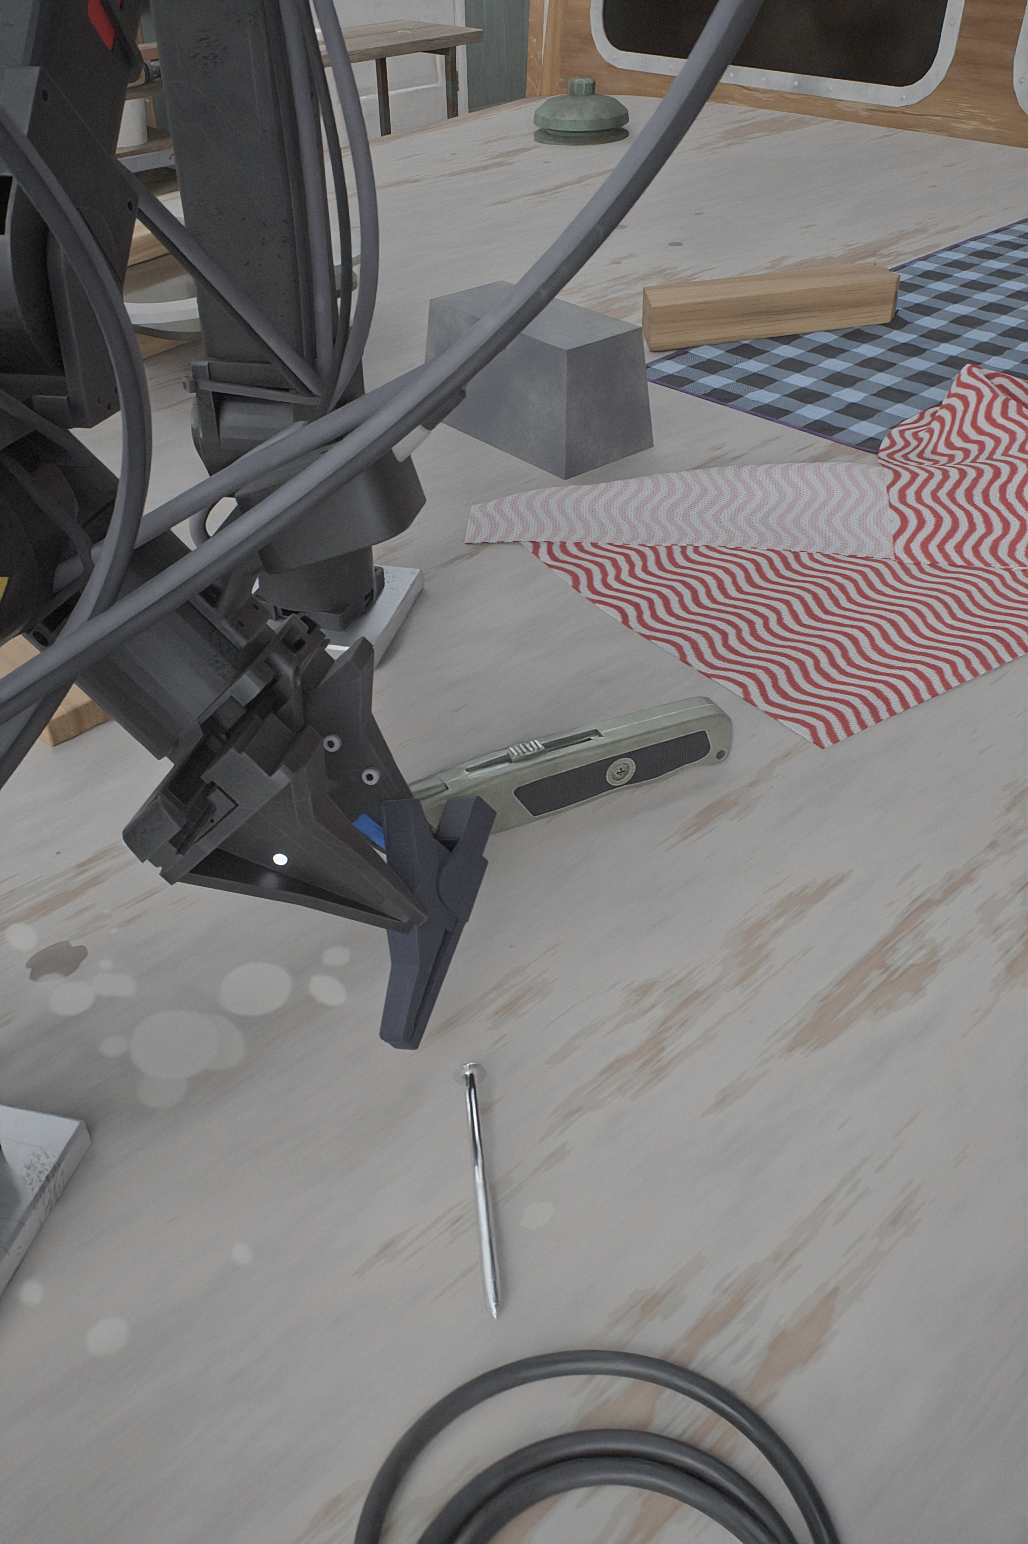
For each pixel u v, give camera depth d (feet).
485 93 22.480
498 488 2.731
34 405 1.219
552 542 2.519
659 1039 1.515
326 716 1.512
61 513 1.225
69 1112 1.448
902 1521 1.089
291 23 1.568
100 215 1.206
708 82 0.935
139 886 1.749
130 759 1.982
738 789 1.891
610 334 2.700
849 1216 1.322
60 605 1.330
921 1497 1.104
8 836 1.840
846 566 2.408
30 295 1.148
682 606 2.310
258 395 1.876
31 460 1.241
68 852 1.809
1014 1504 1.098
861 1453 1.134
